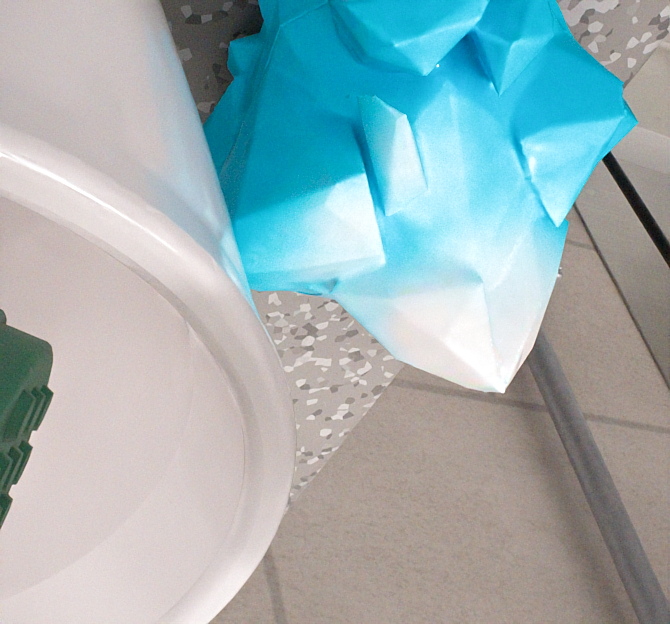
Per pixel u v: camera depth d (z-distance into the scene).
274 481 0.101
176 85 0.105
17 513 0.133
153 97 0.095
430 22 0.158
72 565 0.126
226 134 0.201
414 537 0.701
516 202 0.180
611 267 1.038
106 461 0.128
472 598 0.689
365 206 0.170
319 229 0.170
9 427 0.064
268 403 0.093
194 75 0.215
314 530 0.668
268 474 0.100
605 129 0.183
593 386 0.902
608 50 0.231
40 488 0.133
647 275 1.060
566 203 0.186
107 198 0.076
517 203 0.181
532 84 0.183
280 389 0.093
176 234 0.080
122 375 0.129
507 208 0.179
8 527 0.133
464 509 0.739
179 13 0.205
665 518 0.830
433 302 0.176
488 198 0.177
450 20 0.159
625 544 0.744
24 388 0.065
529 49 0.167
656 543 0.806
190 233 0.082
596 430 0.864
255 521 0.105
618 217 1.112
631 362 0.951
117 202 0.076
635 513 0.818
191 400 0.111
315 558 0.654
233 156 0.186
